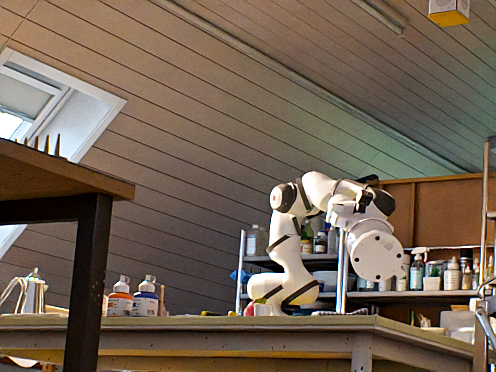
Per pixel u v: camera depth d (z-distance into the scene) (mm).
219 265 7808
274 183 7560
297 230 4467
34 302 4031
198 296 7904
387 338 3188
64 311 4412
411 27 6121
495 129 7765
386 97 7274
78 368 1994
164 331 3426
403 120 7715
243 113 6925
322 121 7421
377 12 5788
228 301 8156
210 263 7733
